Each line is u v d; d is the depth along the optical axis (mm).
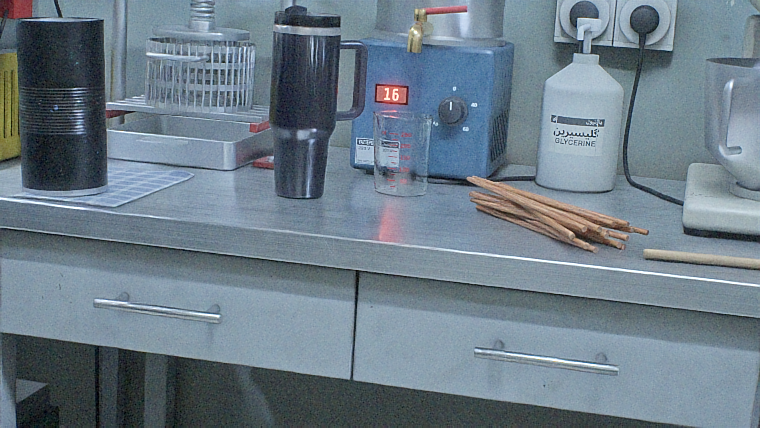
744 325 1382
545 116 1824
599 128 1795
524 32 2002
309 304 1492
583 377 1432
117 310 1503
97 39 1546
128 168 1781
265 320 1508
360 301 1477
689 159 1977
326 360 1498
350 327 1485
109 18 2154
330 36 1603
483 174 1795
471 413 2125
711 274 1382
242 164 1841
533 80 2011
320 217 1543
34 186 1552
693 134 1970
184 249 1496
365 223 1525
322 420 2188
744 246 1532
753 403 1395
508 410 2110
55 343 2279
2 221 1541
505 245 1457
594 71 1807
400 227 1516
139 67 2157
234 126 2000
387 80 1802
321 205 1614
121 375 2208
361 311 1479
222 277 1511
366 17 2055
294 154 1626
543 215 1508
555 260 1400
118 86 1934
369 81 1808
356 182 1785
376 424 2167
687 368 1404
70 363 2279
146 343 1548
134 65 2158
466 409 2126
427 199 1696
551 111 1812
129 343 1553
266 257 1472
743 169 1594
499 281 1414
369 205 1633
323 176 1653
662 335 1404
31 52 1522
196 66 1833
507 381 1453
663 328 1403
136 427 2271
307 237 1456
